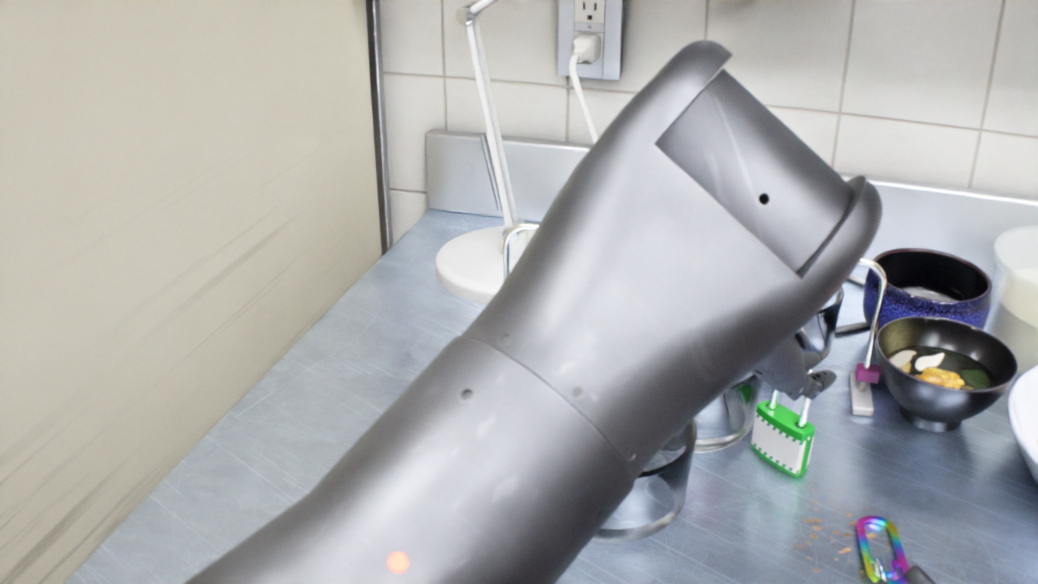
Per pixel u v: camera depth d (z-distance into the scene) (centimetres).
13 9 57.7
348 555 26.8
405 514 27.3
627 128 31.8
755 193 32.5
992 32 92.1
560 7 102.2
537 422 28.6
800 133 103.0
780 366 51.8
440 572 26.9
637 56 104.5
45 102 62.2
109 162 69.8
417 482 27.7
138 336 76.3
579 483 28.9
